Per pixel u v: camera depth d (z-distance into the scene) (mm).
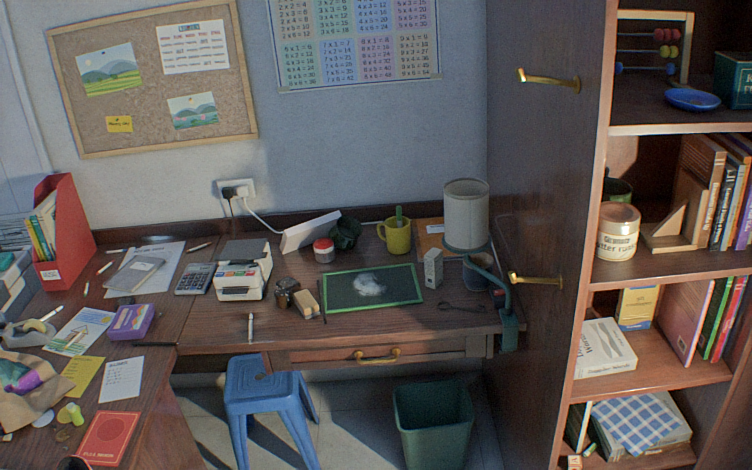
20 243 1911
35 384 1293
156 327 1491
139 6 1519
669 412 1356
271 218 1888
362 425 2094
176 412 1418
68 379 1319
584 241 929
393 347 1464
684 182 1042
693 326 1126
